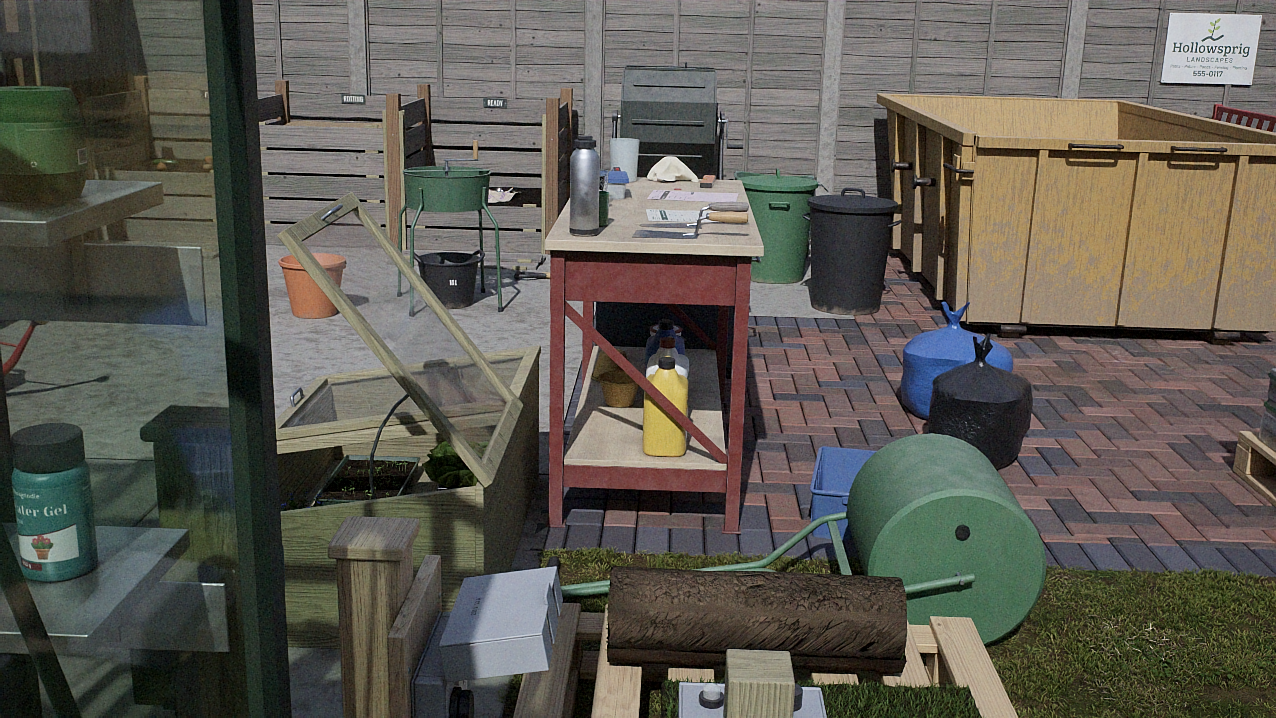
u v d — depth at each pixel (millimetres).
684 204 4144
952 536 2961
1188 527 3844
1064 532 3782
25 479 1094
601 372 4439
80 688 2797
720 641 2599
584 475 3693
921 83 8536
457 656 1439
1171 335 6166
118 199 1059
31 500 1096
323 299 6028
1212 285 5928
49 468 1094
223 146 1141
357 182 7688
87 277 1178
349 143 7626
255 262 1175
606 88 8612
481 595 1548
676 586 2620
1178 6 8351
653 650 2589
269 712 1294
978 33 8438
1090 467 4344
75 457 1109
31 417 4555
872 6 8414
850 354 5680
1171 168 5790
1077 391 5208
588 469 3688
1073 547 3677
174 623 1271
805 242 7098
